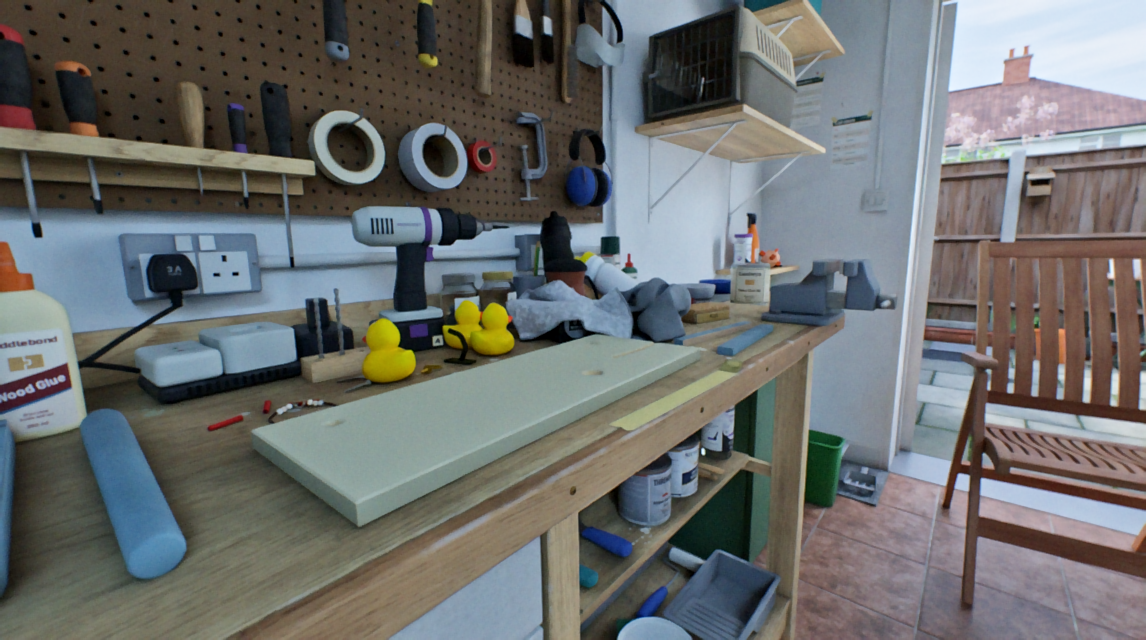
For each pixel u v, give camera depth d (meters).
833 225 2.136
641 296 0.809
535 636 0.430
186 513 0.305
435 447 0.356
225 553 0.265
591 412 0.468
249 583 0.241
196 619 0.218
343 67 0.767
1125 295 1.472
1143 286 1.459
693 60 1.603
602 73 1.268
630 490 0.908
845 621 1.292
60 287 0.570
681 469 0.997
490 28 0.929
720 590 1.206
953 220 4.835
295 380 0.603
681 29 1.330
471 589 0.366
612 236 1.254
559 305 0.787
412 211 0.735
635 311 0.825
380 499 0.295
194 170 0.626
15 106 0.484
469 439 0.370
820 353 2.241
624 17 1.360
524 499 0.321
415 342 0.748
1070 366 1.478
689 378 0.583
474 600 0.369
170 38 0.605
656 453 0.457
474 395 0.476
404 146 0.827
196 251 0.631
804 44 1.838
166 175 0.605
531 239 1.100
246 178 0.671
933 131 2.074
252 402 0.521
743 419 1.353
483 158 0.996
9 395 0.411
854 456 2.188
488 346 0.698
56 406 0.434
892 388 2.066
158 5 0.594
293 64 0.713
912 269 2.105
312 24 0.751
